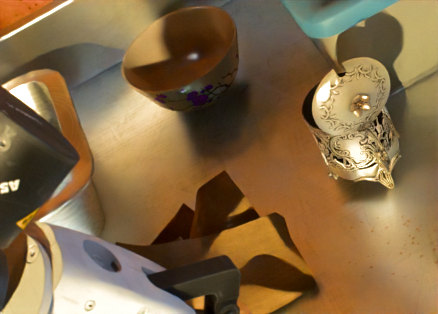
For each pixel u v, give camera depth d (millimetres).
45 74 847
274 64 868
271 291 687
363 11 722
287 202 759
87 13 895
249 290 683
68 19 892
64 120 798
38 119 439
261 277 691
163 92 807
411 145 759
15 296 447
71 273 449
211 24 870
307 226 738
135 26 921
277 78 855
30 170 404
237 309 529
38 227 468
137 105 889
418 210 716
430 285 672
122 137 867
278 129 814
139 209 803
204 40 881
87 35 908
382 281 686
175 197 799
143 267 503
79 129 784
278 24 902
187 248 664
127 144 859
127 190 822
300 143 796
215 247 687
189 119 855
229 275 517
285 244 707
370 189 743
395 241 704
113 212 810
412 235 703
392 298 674
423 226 705
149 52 872
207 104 840
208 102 836
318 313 684
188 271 510
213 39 877
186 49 885
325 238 725
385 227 715
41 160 404
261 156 800
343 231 725
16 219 413
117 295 465
